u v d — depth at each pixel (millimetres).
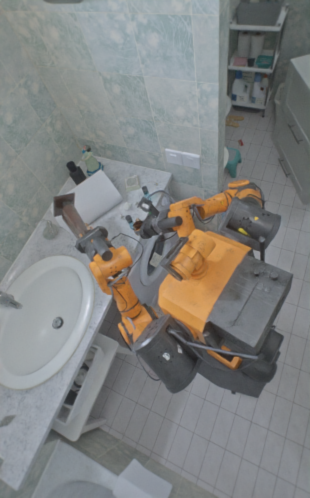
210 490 1548
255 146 2600
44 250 1393
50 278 1362
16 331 1283
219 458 1607
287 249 2103
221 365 1675
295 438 1588
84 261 1325
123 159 1548
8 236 1318
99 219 1420
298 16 2149
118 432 1753
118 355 1966
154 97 1080
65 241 1396
